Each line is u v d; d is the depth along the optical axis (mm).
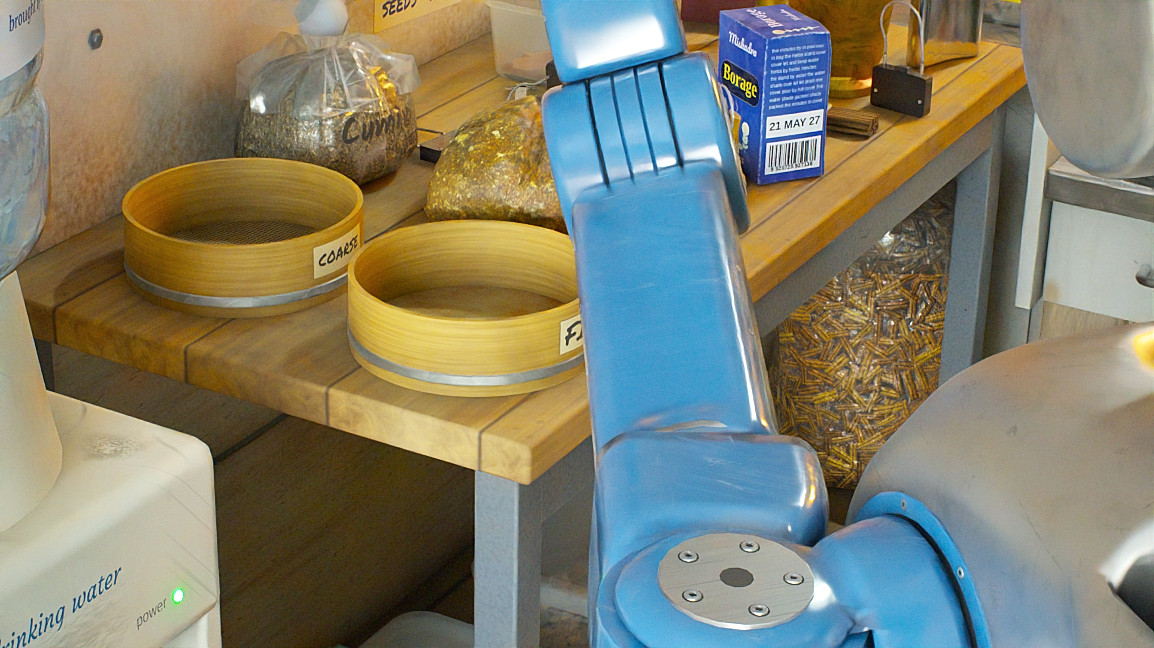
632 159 1345
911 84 2107
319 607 2309
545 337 1577
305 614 2289
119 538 1320
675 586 971
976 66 2255
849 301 2782
